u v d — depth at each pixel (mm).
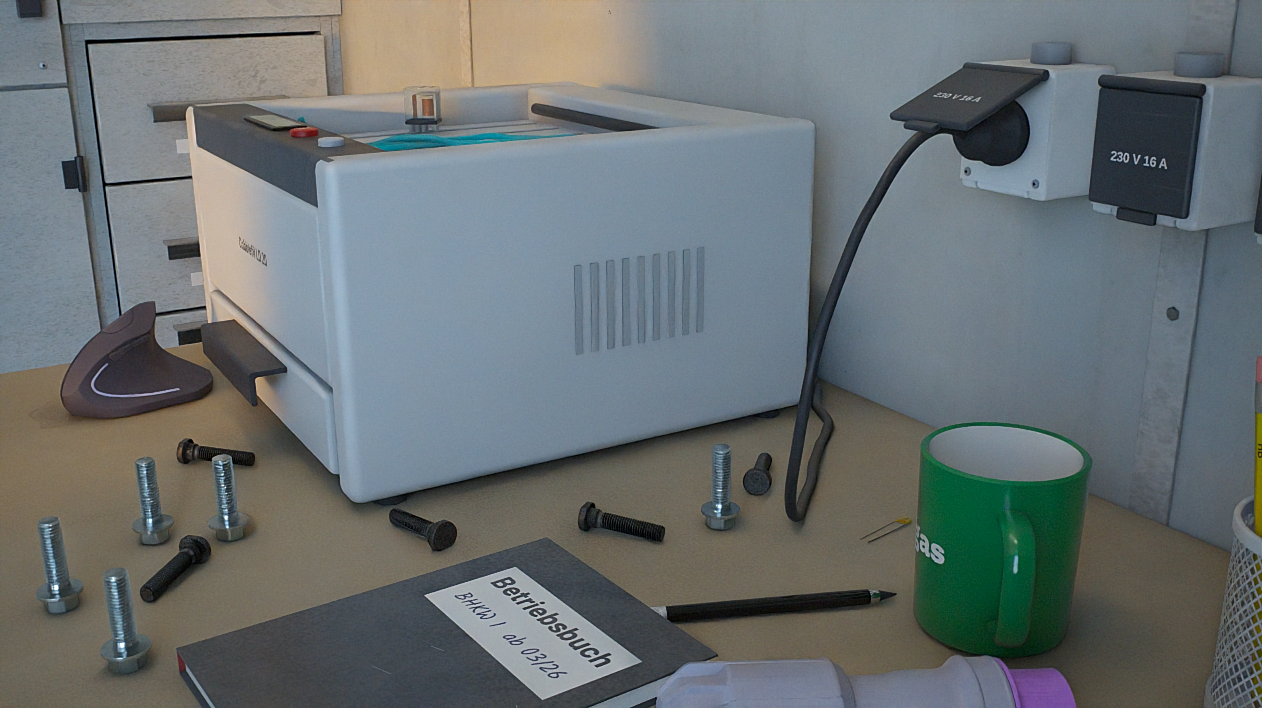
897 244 919
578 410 833
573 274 804
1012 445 648
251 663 583
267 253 846
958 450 649
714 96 1088
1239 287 687
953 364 889
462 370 780
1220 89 624
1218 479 717
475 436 797
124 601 592
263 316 884
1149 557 710
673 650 592
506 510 778
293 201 774
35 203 1730
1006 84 705
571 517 768
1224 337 700
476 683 566
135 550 727
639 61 1184
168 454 870
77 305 1794
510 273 780
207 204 984
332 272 726
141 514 734
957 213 862
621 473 833
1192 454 730
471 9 1488
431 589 651
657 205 824
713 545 729
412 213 736
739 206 859
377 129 1064
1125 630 633
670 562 709
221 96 1824
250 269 895
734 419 929
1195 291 707
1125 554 714
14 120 1690
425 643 599
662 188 822
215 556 719
